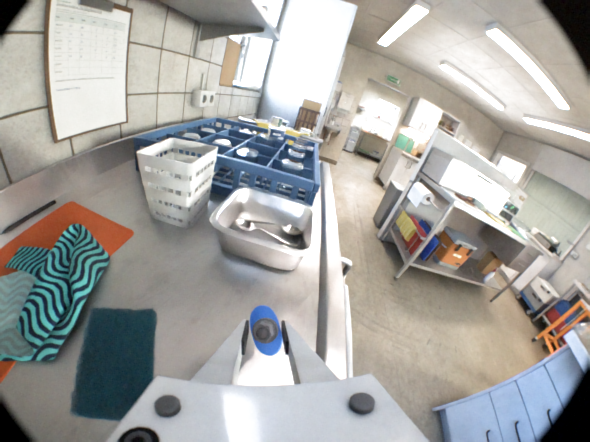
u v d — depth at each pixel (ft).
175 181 0.921
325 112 6.768
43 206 0.796
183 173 0.889
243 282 0.934
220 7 1.200
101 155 1.263
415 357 3.319
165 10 1.154
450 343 3.693
